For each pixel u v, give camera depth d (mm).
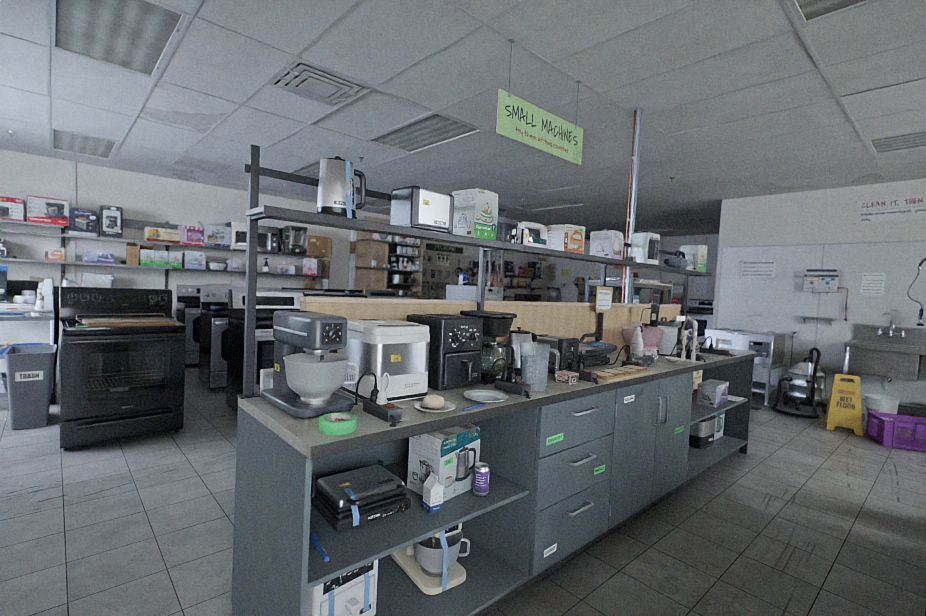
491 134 4405
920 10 2329
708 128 4006
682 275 11037
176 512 2540
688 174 5516
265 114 4177
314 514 1642
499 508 2050
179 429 3882
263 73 3346
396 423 1425
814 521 2803
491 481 1989
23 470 2993
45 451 3311
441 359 1865
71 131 5046
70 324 3444
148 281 7110
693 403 3650
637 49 2774
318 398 1499
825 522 2799
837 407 4852
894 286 5461
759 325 6473
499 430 2052
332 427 1287
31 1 2621
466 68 3107
